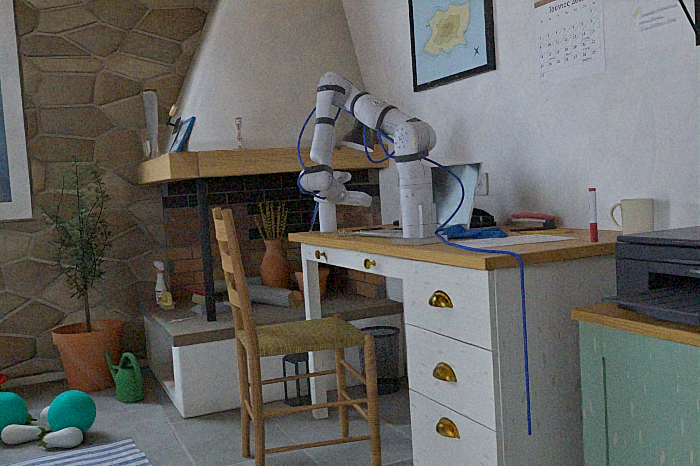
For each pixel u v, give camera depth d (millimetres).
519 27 2337
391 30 3152
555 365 1677
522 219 2184
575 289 1694
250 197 4003
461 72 2633
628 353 1447
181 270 3856
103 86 3713
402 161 1968
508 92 2420
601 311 1524
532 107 2311
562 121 2186
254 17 3375
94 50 3693
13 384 3578
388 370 3197
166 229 3816
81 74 3690
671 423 1370
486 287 1599
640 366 1420
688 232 1481
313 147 2216
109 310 3765
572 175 2165
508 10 2382
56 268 3646
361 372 3106
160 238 3860
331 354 3151
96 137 3730
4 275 3572
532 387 1651
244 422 2433
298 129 3228
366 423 2707
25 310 3593
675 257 1376
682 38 1762
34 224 3598
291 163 3076
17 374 3589
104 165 3737
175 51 3863
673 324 1359
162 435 2717
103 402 3208
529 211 2370
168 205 3816
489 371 1617
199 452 2515
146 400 3198
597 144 2058
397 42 3111
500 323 1607
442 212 2362
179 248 3848
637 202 1781
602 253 1700
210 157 2929
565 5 2130
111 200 3752
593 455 1567
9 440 2691
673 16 1780
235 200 3967
